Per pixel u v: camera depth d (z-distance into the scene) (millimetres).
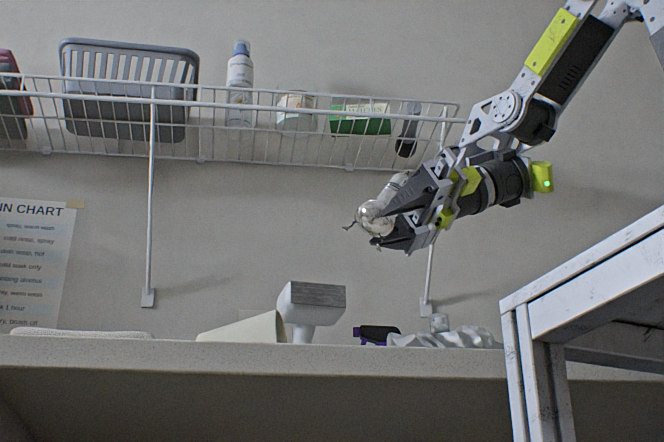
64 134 1745
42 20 1868
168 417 1088
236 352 944
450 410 1080
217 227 1696
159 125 1651
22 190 1676
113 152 1742
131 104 1588
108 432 1154
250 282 1652
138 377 938
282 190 1754
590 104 1967
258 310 1624
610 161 1900
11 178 1684
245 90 1546
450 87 1934
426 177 1027
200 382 957
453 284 1709
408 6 2028
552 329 785
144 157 1740
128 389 977
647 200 1866
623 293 713
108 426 1125
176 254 1658
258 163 1769
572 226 1809
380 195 1066
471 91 1937
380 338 1535
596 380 986
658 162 1917
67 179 1700
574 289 768
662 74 2039
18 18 1862
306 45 1933
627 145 1927
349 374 950
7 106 1585
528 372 799
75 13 1888
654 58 2059
